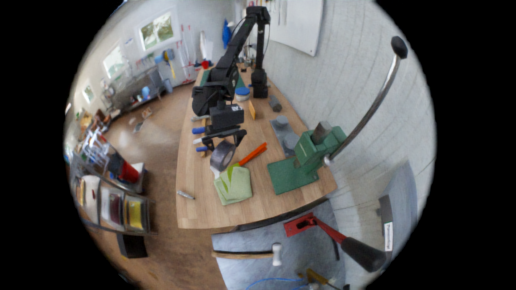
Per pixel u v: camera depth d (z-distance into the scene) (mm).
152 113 2151
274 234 379
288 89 709
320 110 468
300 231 367
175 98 2434
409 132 74
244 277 245
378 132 194
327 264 230
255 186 419
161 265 502
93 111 1370
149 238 717
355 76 229
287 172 426
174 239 815
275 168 438
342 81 293
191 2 986
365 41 118
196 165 467
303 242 340
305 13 250
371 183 221
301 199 380
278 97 757
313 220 340
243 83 874
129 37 840
